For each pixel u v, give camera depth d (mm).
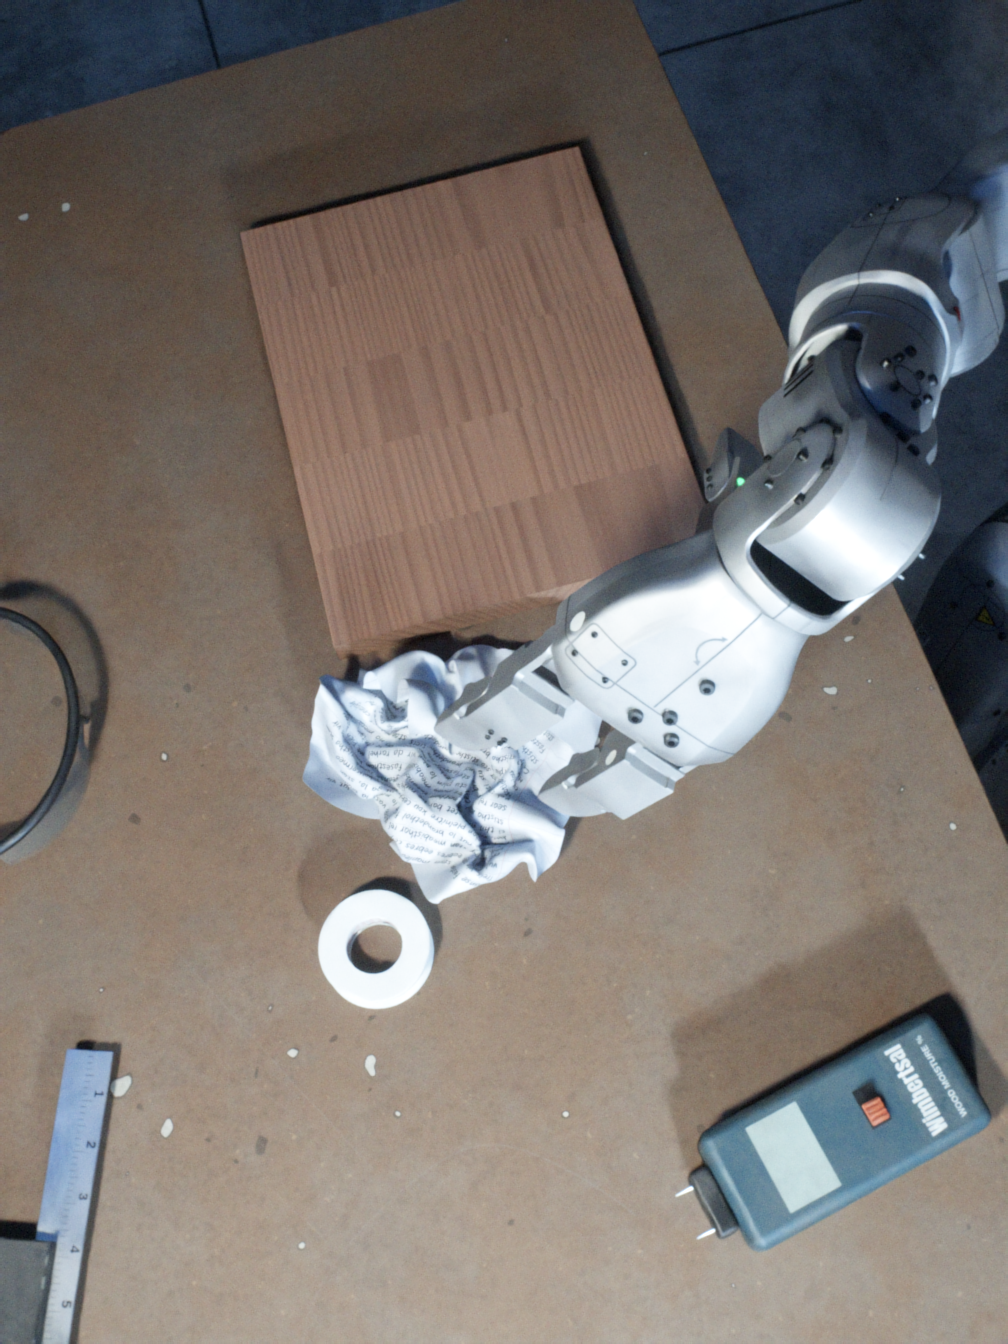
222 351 1017
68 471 989
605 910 852
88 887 879
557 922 852
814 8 2229
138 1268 795
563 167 1033
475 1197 798
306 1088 826
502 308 992
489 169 1037
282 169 1075
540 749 884
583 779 659
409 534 932
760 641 575
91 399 1010
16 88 2280
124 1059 839
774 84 2178
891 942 834
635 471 938
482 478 943
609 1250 783
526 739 643
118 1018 848
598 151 1061
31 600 954
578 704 873
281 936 860
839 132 2136
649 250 1025
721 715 599
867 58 2185
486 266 1006
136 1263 797
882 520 532
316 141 1082
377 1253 790
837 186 2100
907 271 623
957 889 843
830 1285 769
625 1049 822
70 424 1004
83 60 2292
